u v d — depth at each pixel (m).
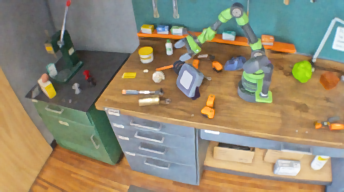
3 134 1.554
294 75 1.387
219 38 1.548
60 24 1.971
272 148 1.215
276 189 1.760
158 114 1.284
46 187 1.895
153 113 1.293
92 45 2.046
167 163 1.656
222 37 1.556
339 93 1.277
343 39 1.273
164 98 1.372
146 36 1.666
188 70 1.297
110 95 1.430
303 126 1.129
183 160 1.560
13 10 1.469
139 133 1.486
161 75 1.465
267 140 1.182
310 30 1.337
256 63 0.772
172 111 1.293
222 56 1.642
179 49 1.748
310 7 1.231
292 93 1.317
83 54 2.035
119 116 1.423
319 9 1.214
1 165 1.522
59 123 1.789
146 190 1.877
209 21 1.548
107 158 1.932
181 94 1.386
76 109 1.507
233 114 1.241
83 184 1.932
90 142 1.822
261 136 1.145
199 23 1.582
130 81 1.514
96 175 2.004
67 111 1.603
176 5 1.534
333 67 1.440
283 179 1.655
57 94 1.644
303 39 1.401
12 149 1.661
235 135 1.227
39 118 2.008
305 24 1.323
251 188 1.805
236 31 1.538
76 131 1.773
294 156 1.635
